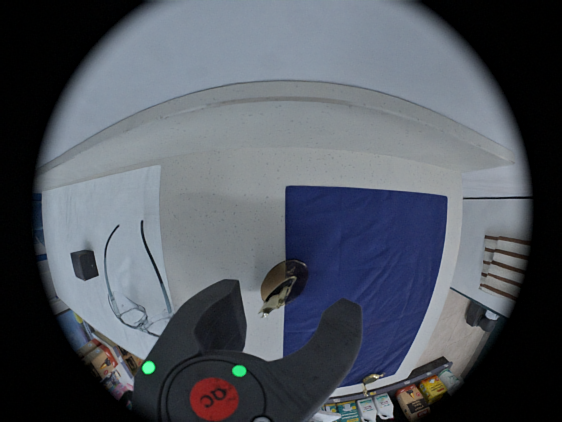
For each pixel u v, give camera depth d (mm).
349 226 169
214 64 61
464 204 632
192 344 55
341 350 56
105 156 118
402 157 158
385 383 178
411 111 76
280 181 171
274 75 76
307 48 53
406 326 171
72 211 192
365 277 171
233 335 107
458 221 162
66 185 193
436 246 165
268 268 175
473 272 507
